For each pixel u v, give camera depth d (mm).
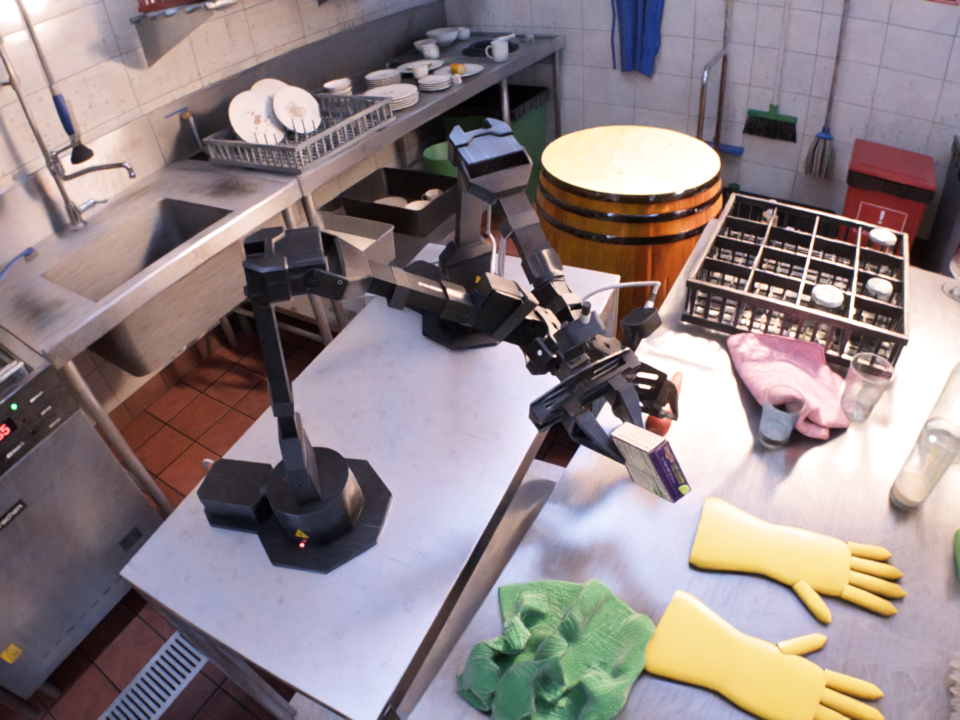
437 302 688
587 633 693
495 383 1065
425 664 1281
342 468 843
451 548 823
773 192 2972
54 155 1590
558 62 3069
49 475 1293
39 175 1698
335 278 595
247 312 2388
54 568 1352
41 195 1726
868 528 746
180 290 1623
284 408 715
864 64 2328
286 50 2453
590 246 1581
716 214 1584
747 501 808
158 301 1568
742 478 838
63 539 1362
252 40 2286
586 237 1573
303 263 586
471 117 3003
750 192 2954
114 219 1799
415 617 749
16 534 1238
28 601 1295
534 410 697
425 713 639
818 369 973
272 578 807
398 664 703
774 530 755
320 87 2656
